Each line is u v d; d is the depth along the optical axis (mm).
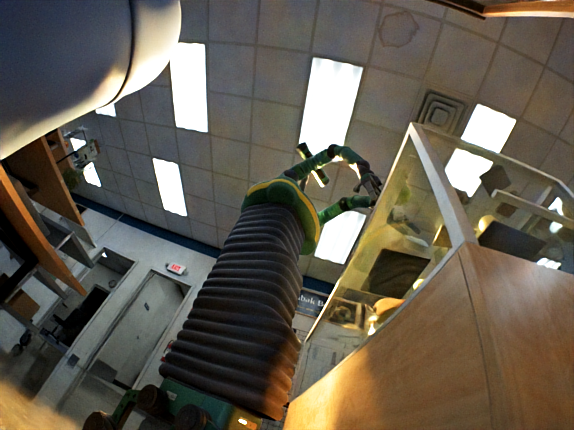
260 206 1407
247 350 751
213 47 2529
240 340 796
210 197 4050
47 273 1348
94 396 1366
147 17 449
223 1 2176
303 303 4144
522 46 1544
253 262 1068
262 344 771
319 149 2971
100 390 1866
